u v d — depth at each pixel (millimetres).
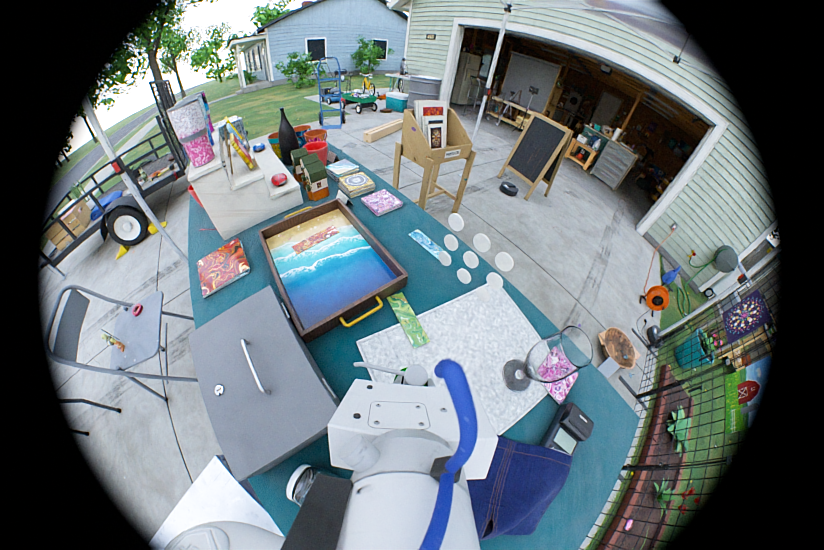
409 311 494
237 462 209
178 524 183
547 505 260
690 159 1440
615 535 464
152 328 593
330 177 807
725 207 1185
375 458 100
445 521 52
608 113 5812
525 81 3973
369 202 699
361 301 452
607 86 5121
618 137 3099
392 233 644
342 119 3201
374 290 471
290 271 516
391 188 790
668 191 1904
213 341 310
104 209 955
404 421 151
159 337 587
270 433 248
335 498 75
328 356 418
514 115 4880
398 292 527
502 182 2356
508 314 518
